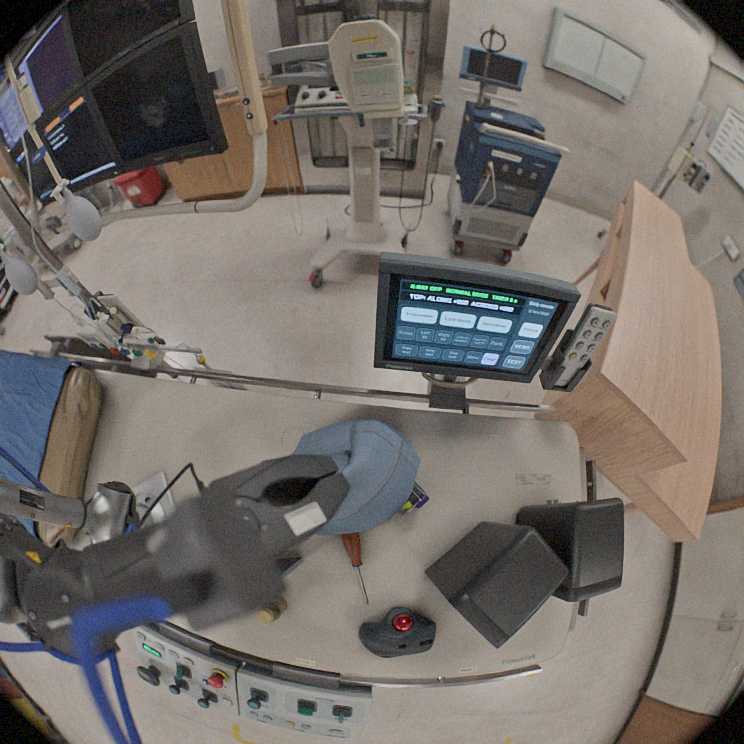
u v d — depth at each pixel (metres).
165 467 0.470
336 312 1.575
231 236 1.871
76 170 0.522
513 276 0.354
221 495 0.088
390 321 0.432
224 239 1.861
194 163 1.692
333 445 0.387
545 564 0.261
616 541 0.261
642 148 1.301
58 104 0.241
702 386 0.593
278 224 1.904
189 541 0.071
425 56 0.995
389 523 0.445
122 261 1.854
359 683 0.333
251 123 0.432
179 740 0.478
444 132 1.823
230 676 0.303
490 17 0.821
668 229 0.696
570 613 0.355
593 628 0.855
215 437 0.498
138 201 2.039
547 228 1.961
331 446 0.385
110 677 0.604
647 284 0.537
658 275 0.559
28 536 0.086
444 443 0.499
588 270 1.397
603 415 0.491
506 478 0.471
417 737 0.663
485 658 0.334
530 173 1.129
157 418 0.509
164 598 0.056
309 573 0.408
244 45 0.267
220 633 0.348
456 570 0.319
